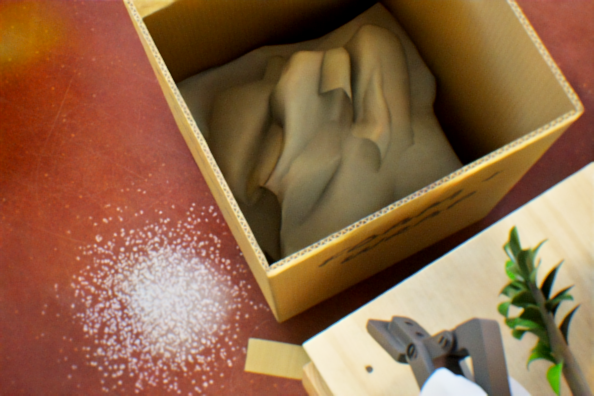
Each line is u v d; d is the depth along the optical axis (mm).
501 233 1043
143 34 1132
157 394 1611
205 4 1327
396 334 578
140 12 1256
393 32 1449
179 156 1711
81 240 1686
